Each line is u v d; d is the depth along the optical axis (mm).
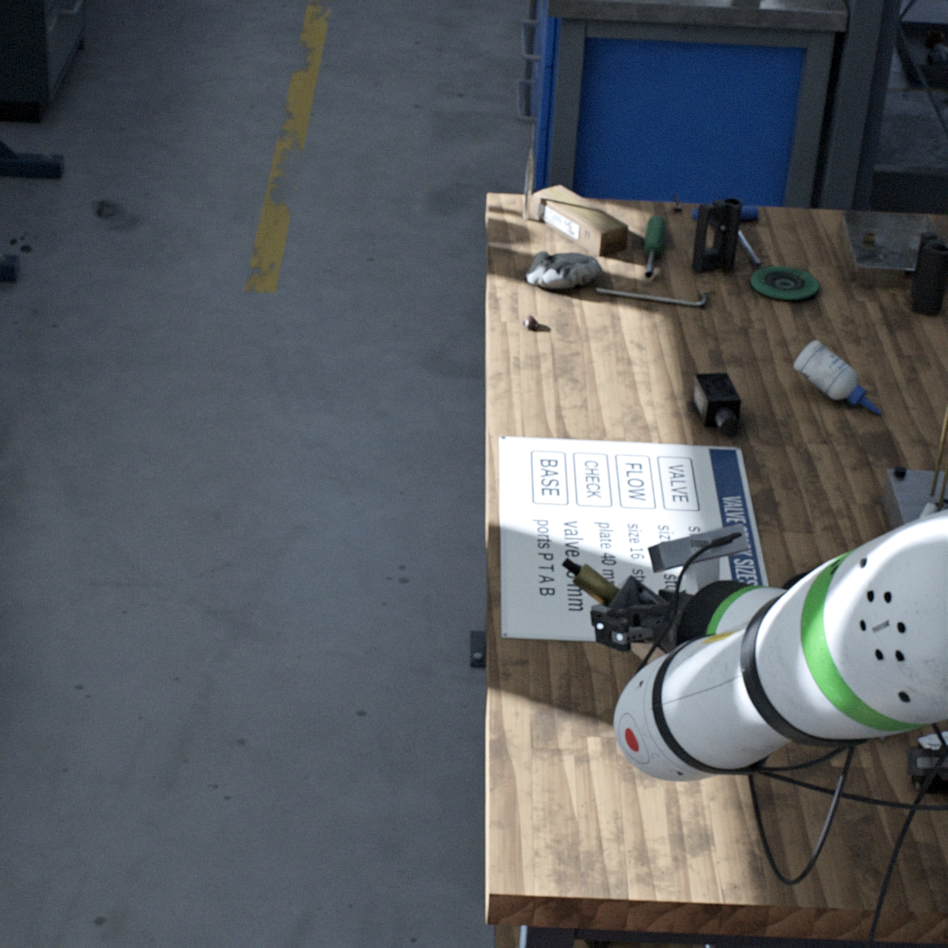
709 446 2655
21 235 5058
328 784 3365
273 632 3713
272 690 3569
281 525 4012
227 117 5763
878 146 4364
